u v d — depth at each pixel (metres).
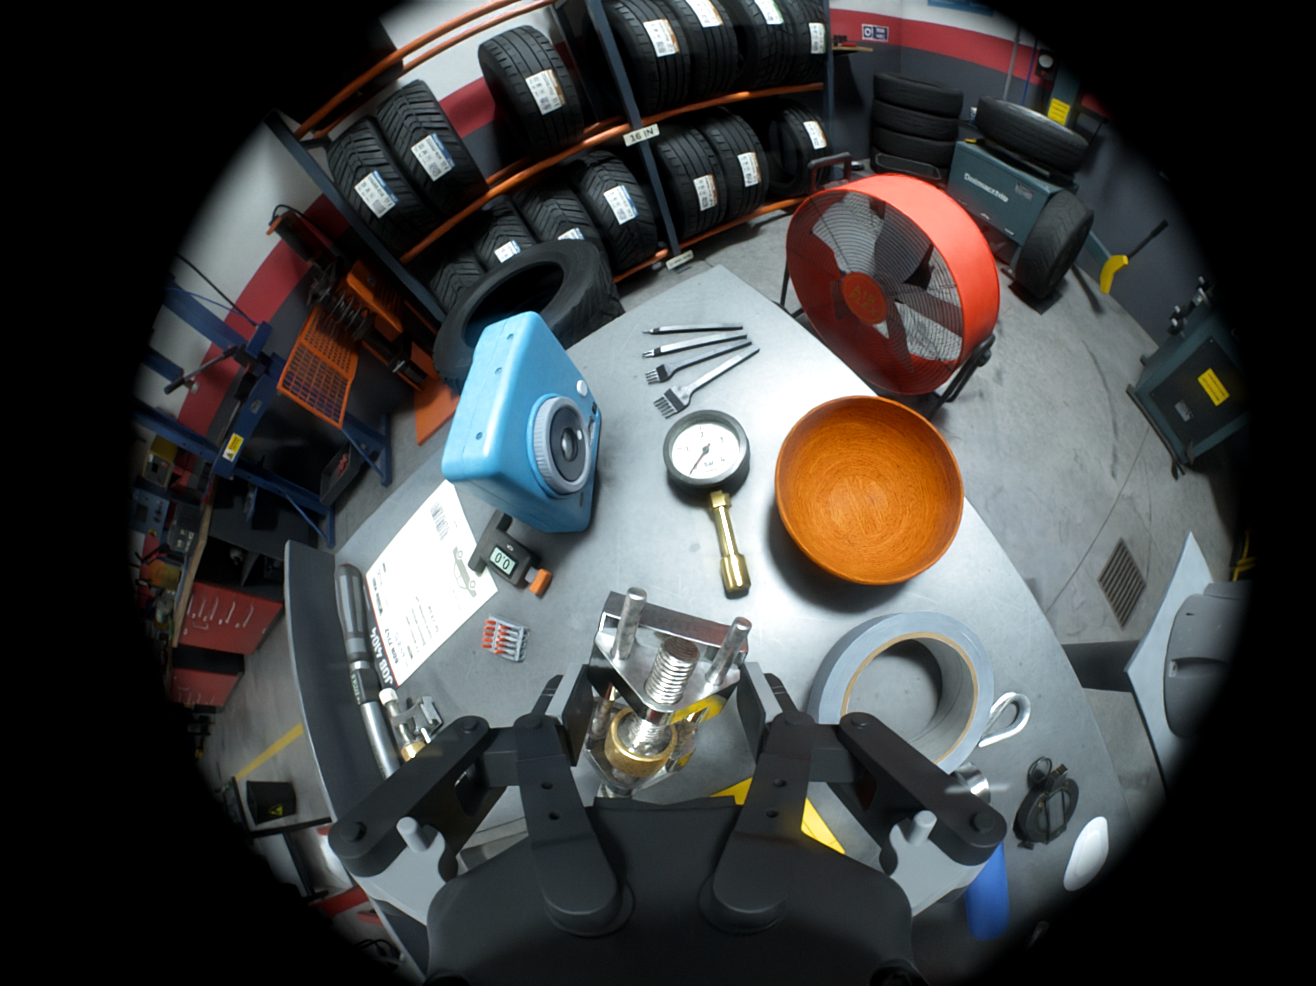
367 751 0.234
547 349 0.225
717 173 1.211
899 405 0.211
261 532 1.190
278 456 1.390
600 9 0.463
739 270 1.602
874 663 0.208
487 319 1.172
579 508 0.262
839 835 0.165
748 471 0.267
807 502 0.239
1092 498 0.883
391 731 0.248
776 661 0.222
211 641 1.021
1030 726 0.156
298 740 1.161
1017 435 1.051
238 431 0.857
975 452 1.073
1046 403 1.057
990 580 0.206
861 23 0.871
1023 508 0.962
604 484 0.294
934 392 1.146
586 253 0.912
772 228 1.706
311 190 0.639
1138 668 0.212
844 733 0.081
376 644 0.286
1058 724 0.148
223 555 1.063
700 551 0.259
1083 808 0.105
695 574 0.254
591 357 0.350
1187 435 0.651
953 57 0.839
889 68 1.210
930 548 0.191
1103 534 0.826
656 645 0.121
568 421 0.233
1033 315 1.207
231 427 0.810
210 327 0.512
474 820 0.059
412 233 0.849
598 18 0.494
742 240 1.700
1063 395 1.046
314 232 0.795
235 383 0.900
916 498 0.221
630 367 0.333
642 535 0.272
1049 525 0.913
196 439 0.705
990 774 0.153
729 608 0.241
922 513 0.214
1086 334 1.103
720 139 1.109
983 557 0.213
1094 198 0.829
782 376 0.297
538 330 0.213
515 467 0.190
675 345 0.327
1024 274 1.107
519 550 0.271
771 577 0.243
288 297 0.903
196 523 0.759
